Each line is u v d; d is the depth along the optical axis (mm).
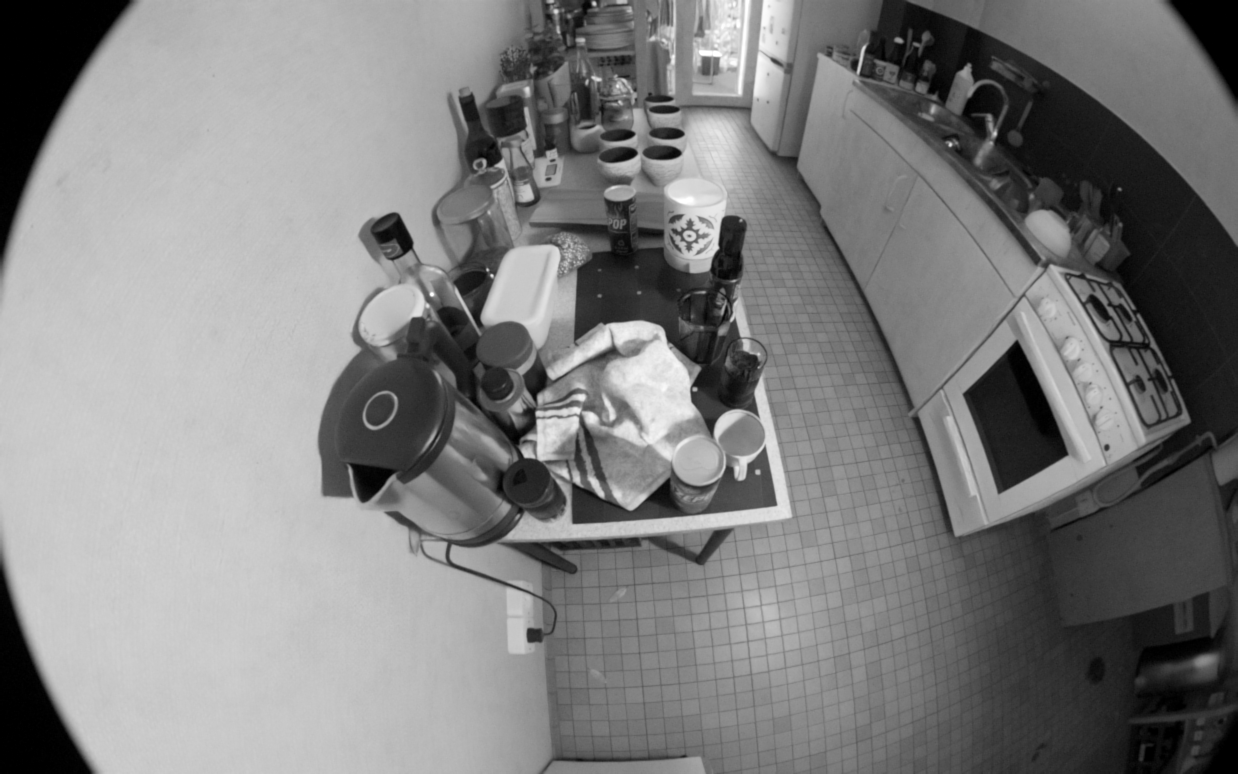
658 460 492
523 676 799
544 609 1054
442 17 457
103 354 83
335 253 346
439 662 478
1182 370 449
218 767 87
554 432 503
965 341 1005
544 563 1119
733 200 2033
